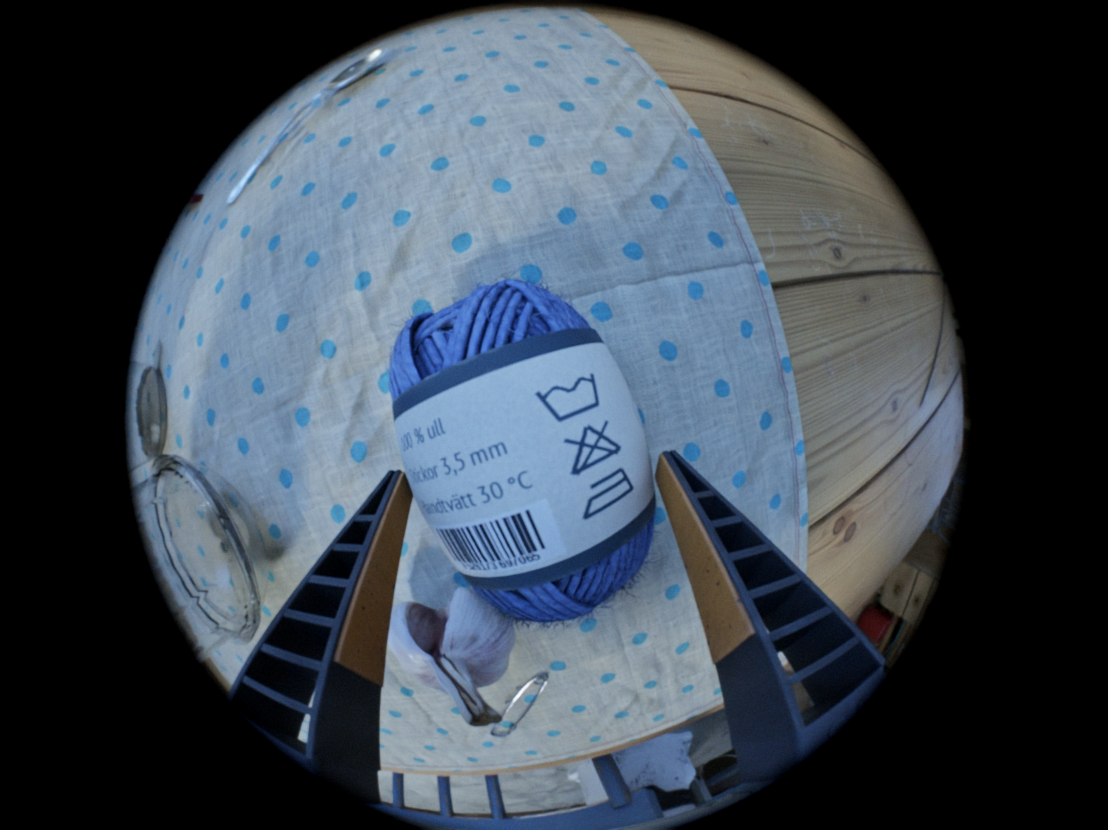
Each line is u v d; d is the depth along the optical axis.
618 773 0.165
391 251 0.128
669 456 0.091
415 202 0.126
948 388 0.187
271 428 0.130
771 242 0.145
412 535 0.142
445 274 0.132
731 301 0.145
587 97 0.126
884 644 1.003
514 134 0.126
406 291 0.131
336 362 0.130
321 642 0.055
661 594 0.157
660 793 0.197
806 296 0.150
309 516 0.136
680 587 0.158
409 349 0.080
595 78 0.124
